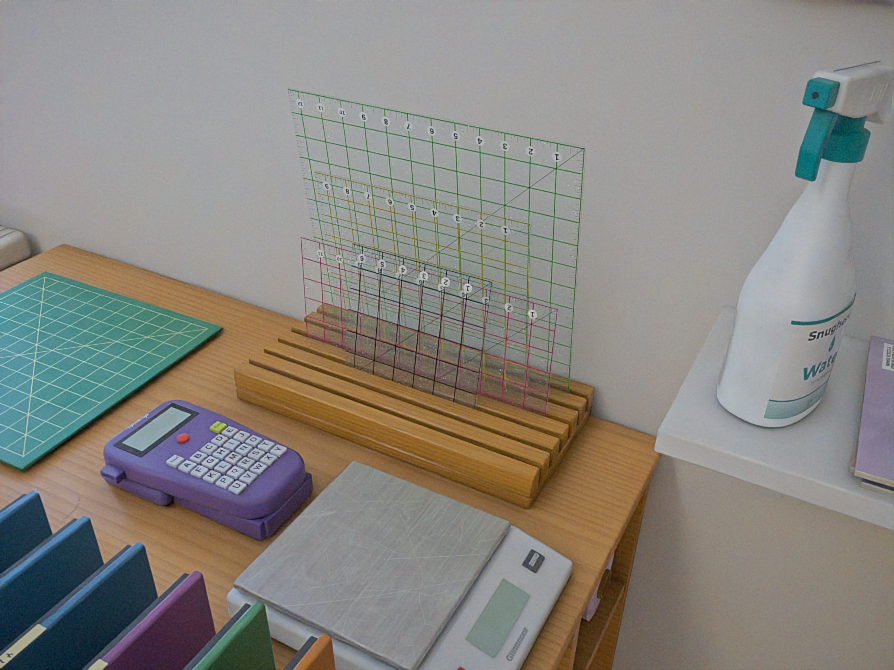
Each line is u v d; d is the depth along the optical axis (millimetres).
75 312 1084
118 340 1032
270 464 791
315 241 926
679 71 753
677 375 895
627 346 908
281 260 1096
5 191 1310
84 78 1115
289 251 1082
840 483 610
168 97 1059
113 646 461
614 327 905
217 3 958
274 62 958
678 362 887
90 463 855
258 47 959
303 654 460
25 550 556
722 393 675
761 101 732
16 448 857
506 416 881
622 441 913
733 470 641
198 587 501
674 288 851
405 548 717
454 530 737
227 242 1128
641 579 1052
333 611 659
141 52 1046
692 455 652
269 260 1106
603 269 879
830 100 526
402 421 865
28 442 865
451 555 712
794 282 603
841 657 962
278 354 967
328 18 899
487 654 652
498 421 870
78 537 532
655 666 1110
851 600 921
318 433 907
